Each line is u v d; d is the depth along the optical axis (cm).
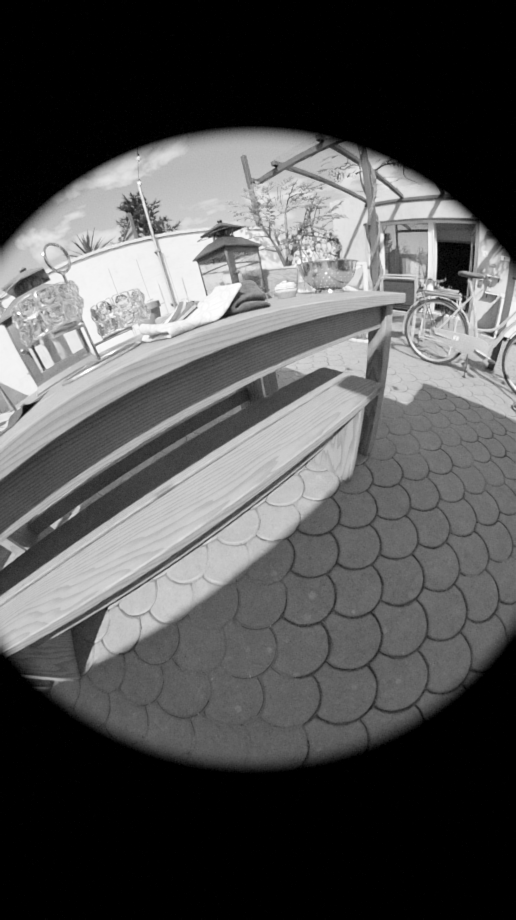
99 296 165.1
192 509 41.7
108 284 164.1
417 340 230.5
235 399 117.4
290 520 83.1
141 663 46.8
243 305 31.8
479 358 120.8
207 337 24.9
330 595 57.9
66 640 47.7
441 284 512.8
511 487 59.7
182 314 33.0
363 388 64.4
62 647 43.4
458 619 37.4
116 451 28.3
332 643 46.3
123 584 32.2
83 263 135.2
